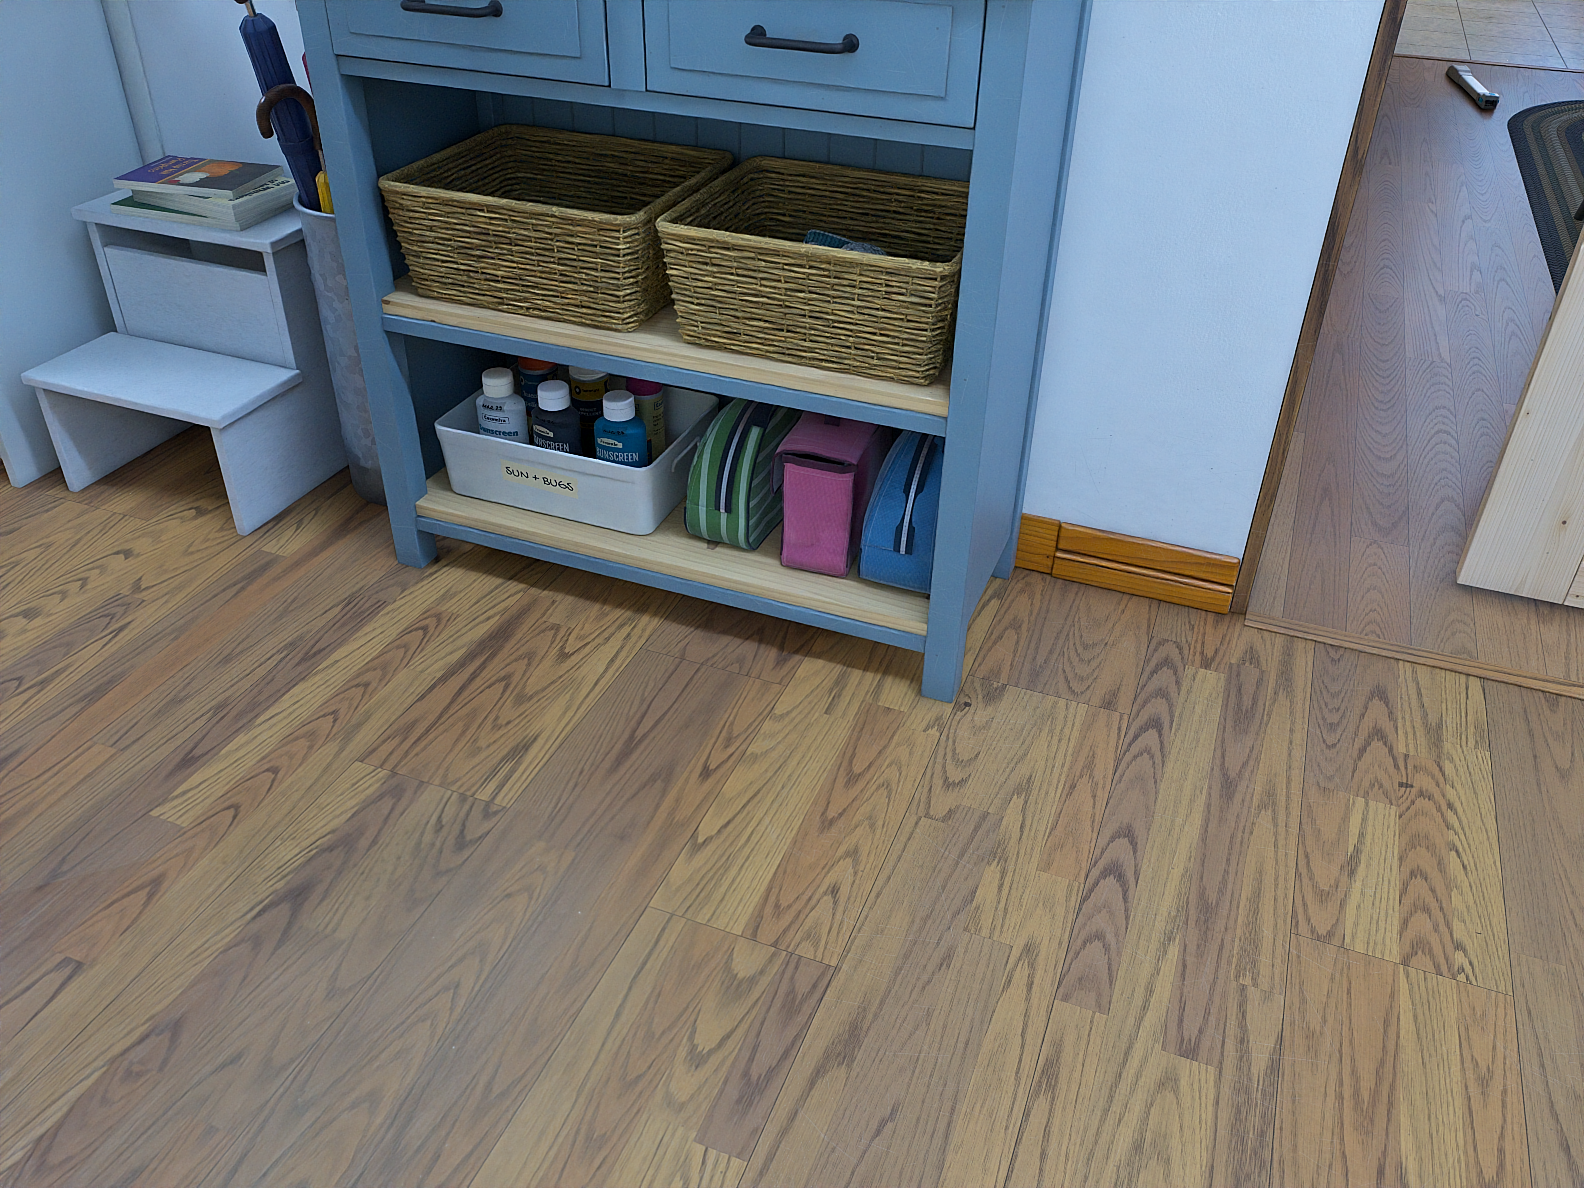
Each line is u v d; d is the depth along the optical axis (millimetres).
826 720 1578
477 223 1523
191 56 1956
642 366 1521
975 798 1468
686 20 1276
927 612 1591
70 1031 1189
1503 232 3174
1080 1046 1194
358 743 1528
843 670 1662
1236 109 1458
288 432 1944
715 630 1730
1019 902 1339
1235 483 1689
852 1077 1162
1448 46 5061
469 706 1589
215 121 2003
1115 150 1529
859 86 1246
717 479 1643
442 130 1704
